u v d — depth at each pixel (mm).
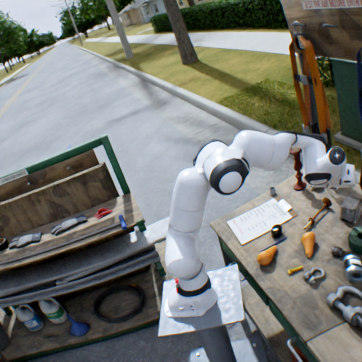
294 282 976
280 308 898
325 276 927
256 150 914
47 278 1926
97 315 2030
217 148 960
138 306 2010
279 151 924
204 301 1065
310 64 1259
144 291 2215
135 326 1882
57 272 1966
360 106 993
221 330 1140
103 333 1879
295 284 964
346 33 1032
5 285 1936
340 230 1086
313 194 1408
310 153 1011
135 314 1978
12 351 1859
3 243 1977
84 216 2071
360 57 949
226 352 1182
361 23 927
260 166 938
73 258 2077
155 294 2143
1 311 2340
